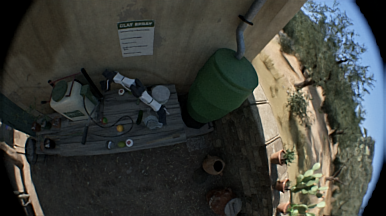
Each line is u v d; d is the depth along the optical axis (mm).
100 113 851
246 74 708
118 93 994
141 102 1041
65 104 450
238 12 530
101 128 824
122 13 380
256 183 984
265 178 862
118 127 829
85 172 1056
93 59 569
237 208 987
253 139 1039
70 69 504
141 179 1357
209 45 823
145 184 1345
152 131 978
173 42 720
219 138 1706
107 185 1132
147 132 960
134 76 942
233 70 679
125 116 936
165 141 982
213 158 1457
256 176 999
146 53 732
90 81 646
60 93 398
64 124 660
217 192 1251
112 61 679
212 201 1159
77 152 646
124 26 459
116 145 826
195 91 958
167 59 874
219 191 1257
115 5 313
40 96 423
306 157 2813
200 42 776
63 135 613
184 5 455
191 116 1303
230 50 788
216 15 553
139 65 836
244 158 1185
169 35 651
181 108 1681
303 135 2905
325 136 4989
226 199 1081
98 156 1247
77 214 622
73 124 689
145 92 800
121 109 952
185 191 1474
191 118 1398
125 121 928
